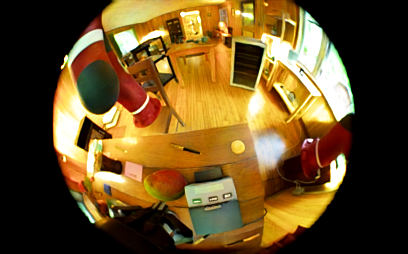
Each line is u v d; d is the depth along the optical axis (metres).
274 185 0.711
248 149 0.321
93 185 0.226
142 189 0.273
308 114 0.818
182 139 0.376
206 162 0.319
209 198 0.186
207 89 1.592
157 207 0.103
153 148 0.368
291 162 0.646
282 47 0.911
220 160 0.317
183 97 1.564
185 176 0.300
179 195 0.206
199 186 0.209
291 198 0.356
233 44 0.927
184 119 1.328
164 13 2.296
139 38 2.627
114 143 0.405
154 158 0.344
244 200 0.226
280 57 1.101
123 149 0.379
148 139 0.394
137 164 0.331
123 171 0.314
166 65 2.475
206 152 0.338
